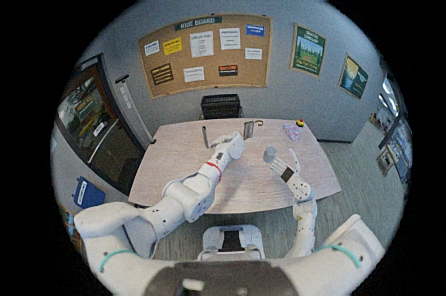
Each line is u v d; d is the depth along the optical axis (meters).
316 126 1.667
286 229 1.079
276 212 1.231
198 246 0.984
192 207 0.257
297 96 1.255
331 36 0.372
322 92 1.125
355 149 1.887
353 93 0.935
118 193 0.880
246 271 0.066
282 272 0.051
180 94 1.207
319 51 0.644
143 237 0.135
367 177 1.309
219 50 0.814
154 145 0.887
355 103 1.077
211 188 0.351
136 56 0.613
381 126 3.133
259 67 0.981
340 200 1.177
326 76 0.905
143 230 0.143
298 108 1.411
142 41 0.480
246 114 1.530
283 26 0.515
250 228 0.827
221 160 0.429
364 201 1.006
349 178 1.393
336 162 1.653
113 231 0.073
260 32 0.626
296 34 0.554
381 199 0.803
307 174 0.685
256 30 0.610
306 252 0.233
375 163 1.515
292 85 1.134
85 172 0.403
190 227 1.127
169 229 0.208
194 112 1.453
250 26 0.574
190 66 0.928
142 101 1.154
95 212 0.068
